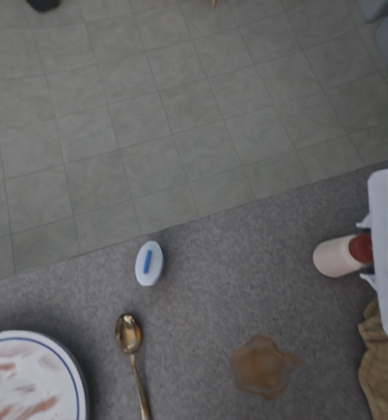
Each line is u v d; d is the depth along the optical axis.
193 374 0.418
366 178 0.514
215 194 1.487
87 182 1.519
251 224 0.489
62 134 1.617
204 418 0.402
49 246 1.411
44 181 1.525
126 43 1.825
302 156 1.550
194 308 0.447
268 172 1.523
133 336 0.432
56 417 0.385
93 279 0.464
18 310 0.451
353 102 1.654
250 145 1.577
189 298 0.452
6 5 1.879
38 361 0.401
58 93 1.708
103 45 1.821
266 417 0.402
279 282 0.458
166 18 1.885
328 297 0.449
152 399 0.409
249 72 1.739
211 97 1.684
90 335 0.437
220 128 1.615
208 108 1.660
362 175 0.516
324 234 0.482
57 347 0.401
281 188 1.492
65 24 1.865
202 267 0.467
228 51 1.794
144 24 1.872
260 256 0.472
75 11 1.895
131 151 1.576
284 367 0.419
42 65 1.770
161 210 1.462
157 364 0.423
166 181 1.515
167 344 0.431
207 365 0.421
